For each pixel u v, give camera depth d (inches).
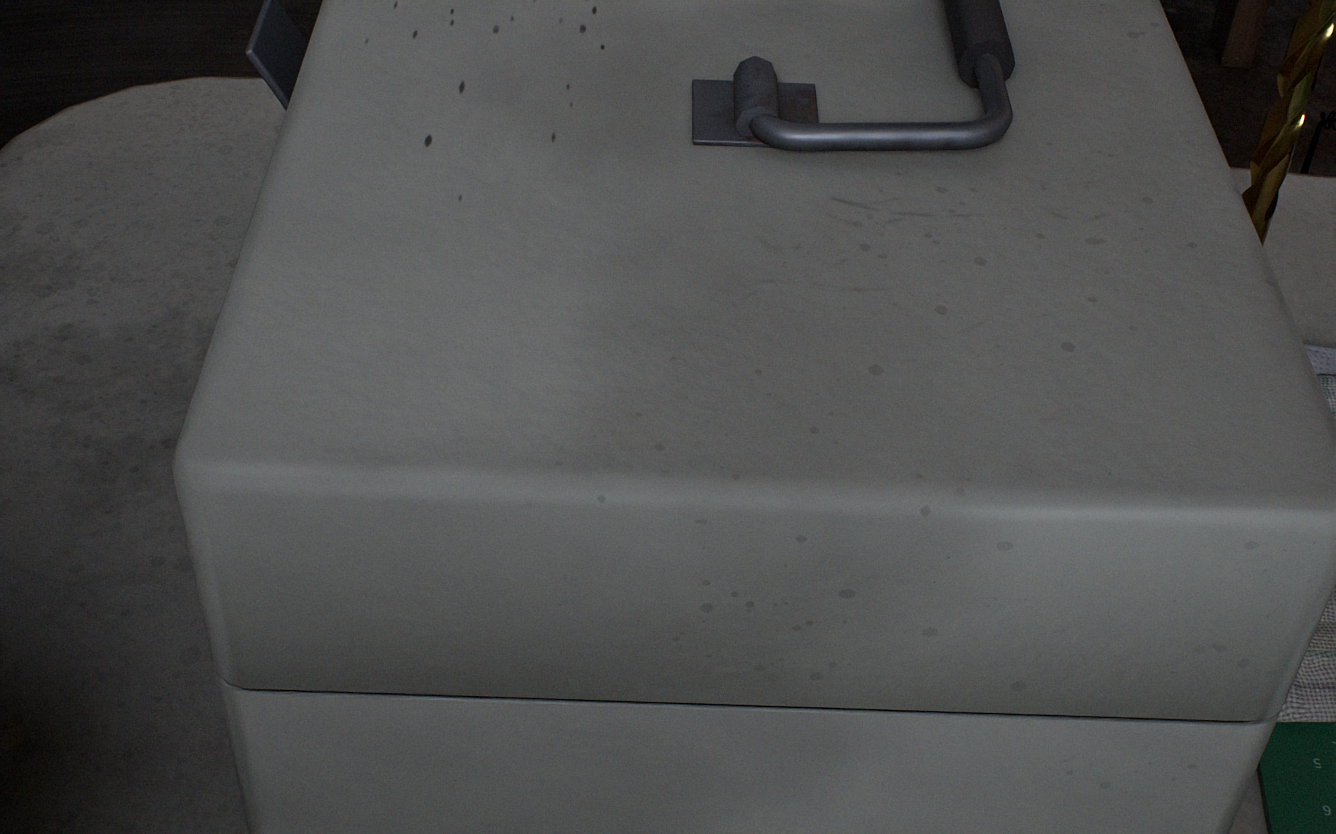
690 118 12.82
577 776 11.62
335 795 11.80
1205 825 11.88
